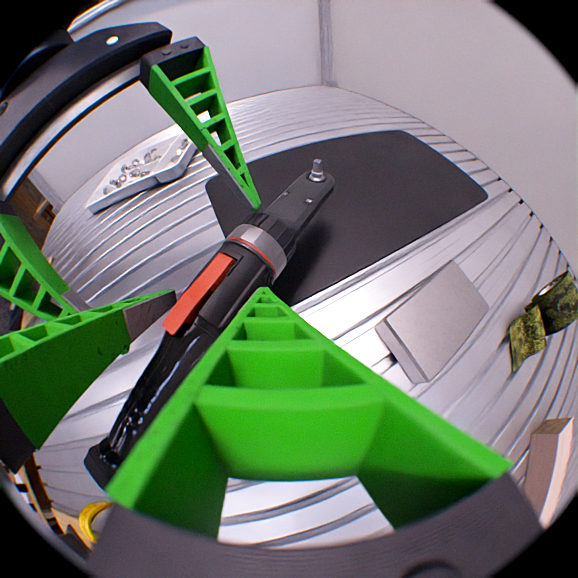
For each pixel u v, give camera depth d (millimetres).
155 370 77
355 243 192
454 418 117
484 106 185
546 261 166
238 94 485
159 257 212
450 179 237
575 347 96
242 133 339
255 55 373
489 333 143
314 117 355
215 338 90
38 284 218
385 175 238
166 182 287
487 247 184
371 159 257
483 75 128
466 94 201
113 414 136
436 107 296
